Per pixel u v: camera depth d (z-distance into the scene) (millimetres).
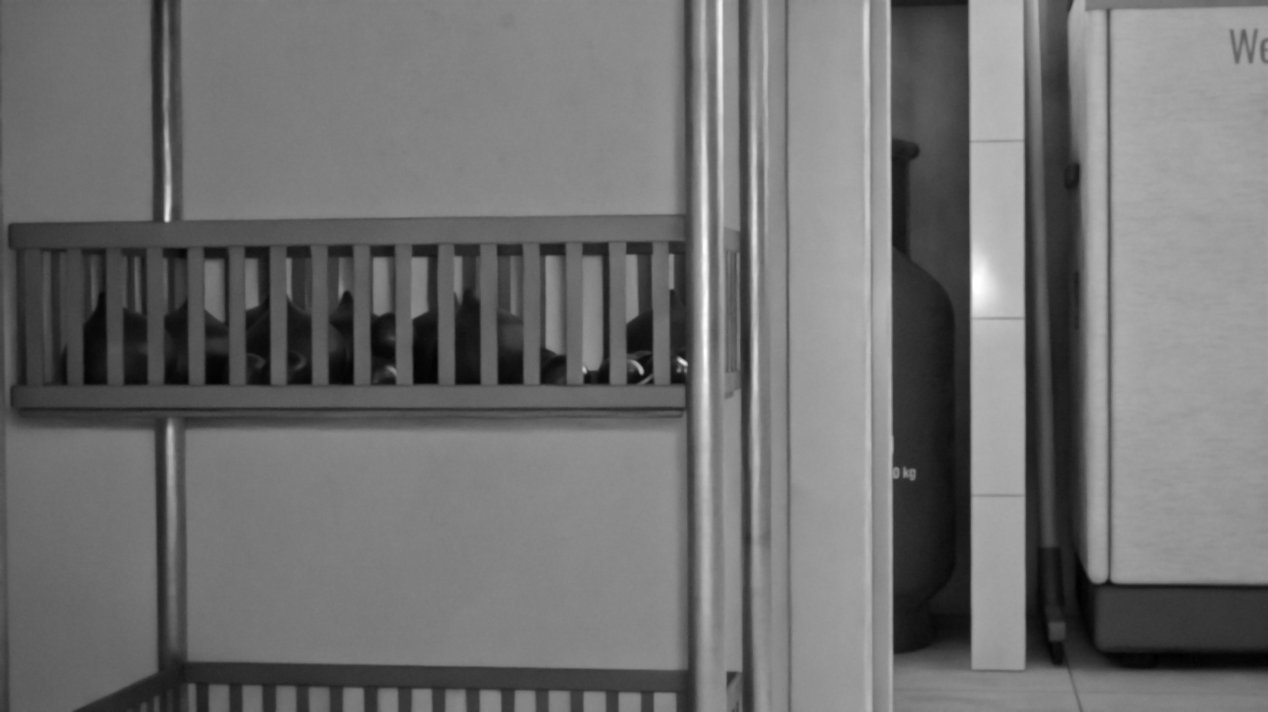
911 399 2653
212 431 1482
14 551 1504
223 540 1483
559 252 1392
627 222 1127
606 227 1129
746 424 1382
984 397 2547
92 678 1498
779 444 1429
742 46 1378
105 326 1192
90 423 1494
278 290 1154
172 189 1431
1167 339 2512
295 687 1478
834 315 1409
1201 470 2510
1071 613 3002
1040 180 2731
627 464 1443
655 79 1435
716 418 1108
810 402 1412
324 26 1466
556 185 1446
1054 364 2997
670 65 1434
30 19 1494
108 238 1166
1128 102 2513
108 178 1489
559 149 1445
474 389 1140
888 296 1485
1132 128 2513
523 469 1453
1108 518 2531
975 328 2547
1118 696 2383
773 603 1432
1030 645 2745
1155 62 2507
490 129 1451
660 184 1436
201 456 1484
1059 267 2994
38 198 1496
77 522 1497
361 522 1469
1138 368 2518
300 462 1474
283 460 1476
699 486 1108
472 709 1407
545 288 1395
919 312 2661
